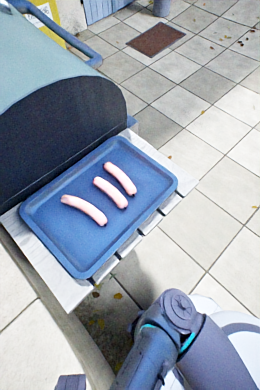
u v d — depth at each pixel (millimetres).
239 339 433
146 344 392
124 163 564
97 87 463
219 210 1456
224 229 1391
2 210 497
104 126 562
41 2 1744
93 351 967
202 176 1592
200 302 952
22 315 683
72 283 426
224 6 2762
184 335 427
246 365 408
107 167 531
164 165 566
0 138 381
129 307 1174
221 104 1972
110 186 501
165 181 535
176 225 1402
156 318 421
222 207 1468
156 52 2366
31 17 1745
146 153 586
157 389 357
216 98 2015
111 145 586
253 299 1200
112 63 2282
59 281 427
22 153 433
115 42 2476
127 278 1245
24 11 690
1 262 759
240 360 409
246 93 2042
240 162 1654
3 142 390
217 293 1209
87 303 1184
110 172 530
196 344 406
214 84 2113
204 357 399
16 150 419
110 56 2342
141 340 409
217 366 394
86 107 476
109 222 483
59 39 1965
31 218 473
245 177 1587
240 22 2600
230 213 1446
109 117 554
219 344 411
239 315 481
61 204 505
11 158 423
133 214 492
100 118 531
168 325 416
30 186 510
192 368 403
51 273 435
